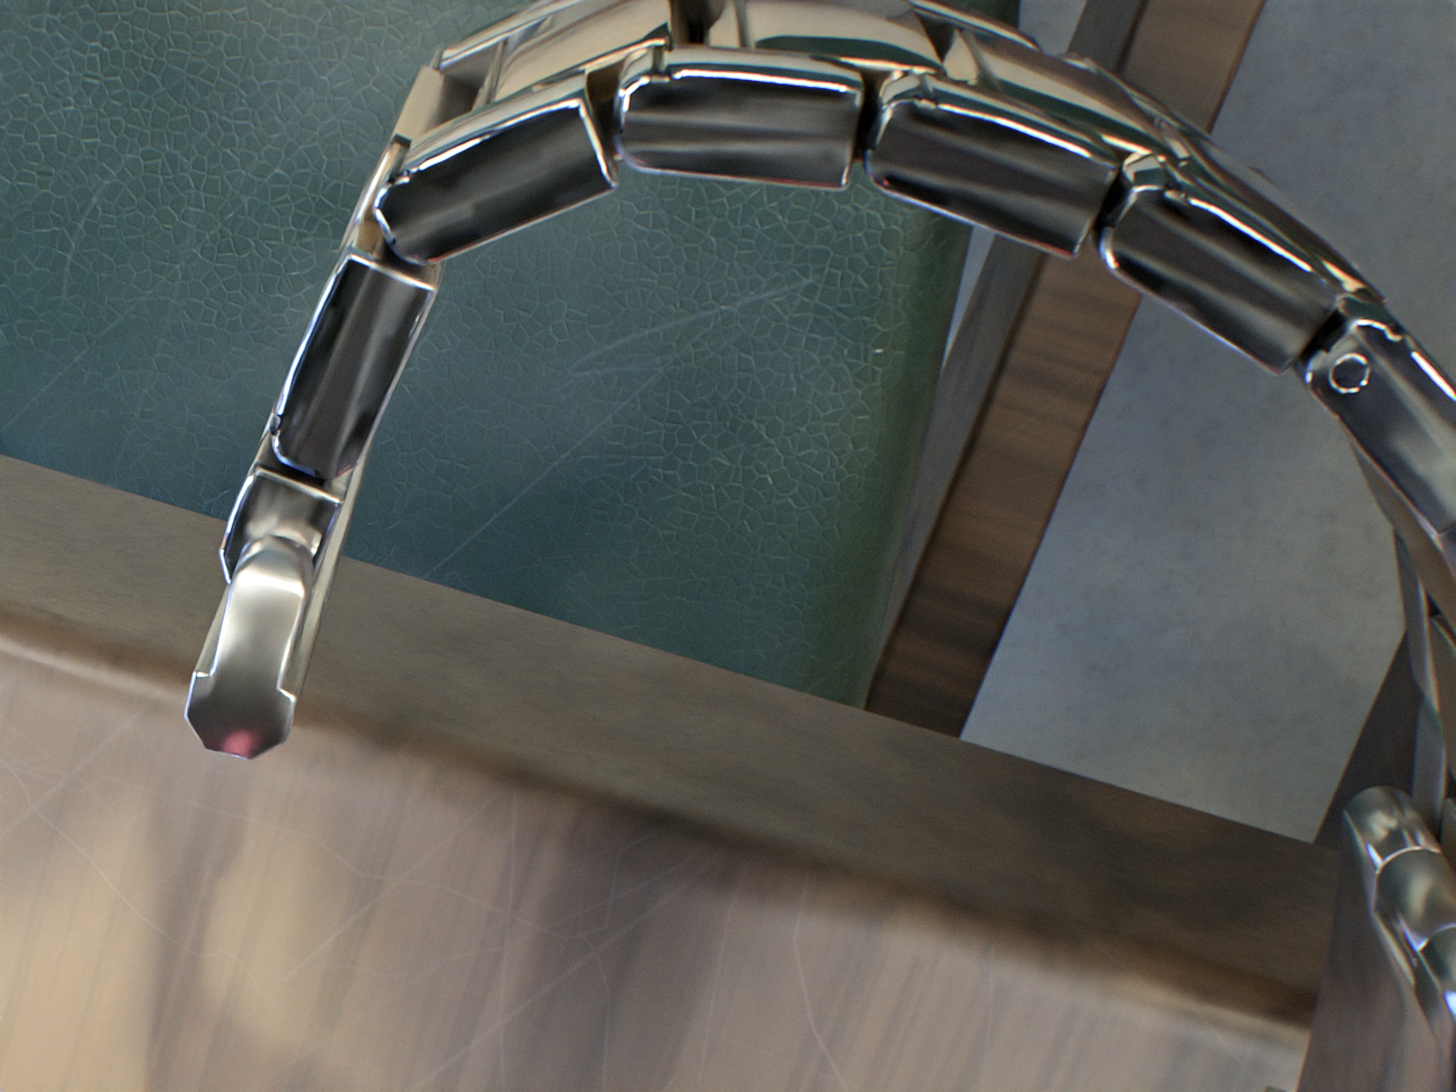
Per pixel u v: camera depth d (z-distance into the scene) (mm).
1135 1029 185
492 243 465
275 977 194
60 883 194
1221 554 928
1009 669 953
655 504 477
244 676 111
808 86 105
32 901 195
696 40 124
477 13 452
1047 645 948
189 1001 196
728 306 463
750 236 458
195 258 474
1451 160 873
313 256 470
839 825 191
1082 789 207
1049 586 940
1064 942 186
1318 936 194
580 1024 192
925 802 198
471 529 483
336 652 196
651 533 479
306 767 188
